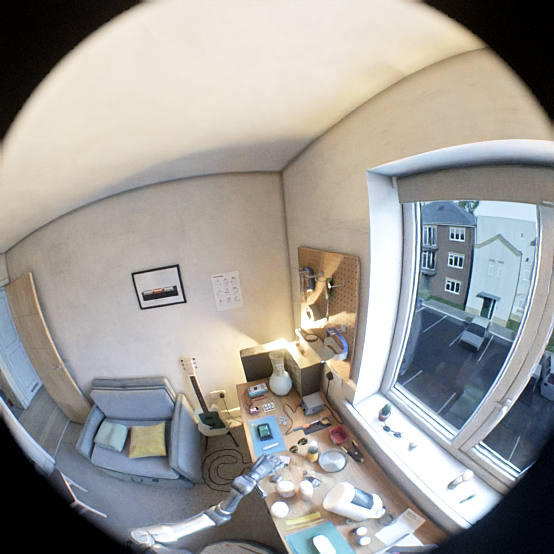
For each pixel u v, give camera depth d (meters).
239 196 1.266
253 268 1.423
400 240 0.673
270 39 0.172
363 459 0.605
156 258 1.168
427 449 0.435
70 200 0.635
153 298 1.203
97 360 1.097
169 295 1.242
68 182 0.447
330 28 0.125
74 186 0.522
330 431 0.805
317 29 0.134
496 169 0.205
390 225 0.638
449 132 0.229
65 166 0.324
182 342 1.360
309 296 1.143
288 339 1.670
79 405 0.921
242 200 1.280
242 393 1.227
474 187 0.296
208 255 1.293
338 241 0.816
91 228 0.917
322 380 1.210
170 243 1.182
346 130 0.568
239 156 0.928
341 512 0.287
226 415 1.649
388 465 0.512
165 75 0.213
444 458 0.339
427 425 0.533
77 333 0.987
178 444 0.871
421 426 0.566
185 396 1.467
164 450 0.817
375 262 0.648
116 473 0.498
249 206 1.307
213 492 0.779
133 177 0.804
